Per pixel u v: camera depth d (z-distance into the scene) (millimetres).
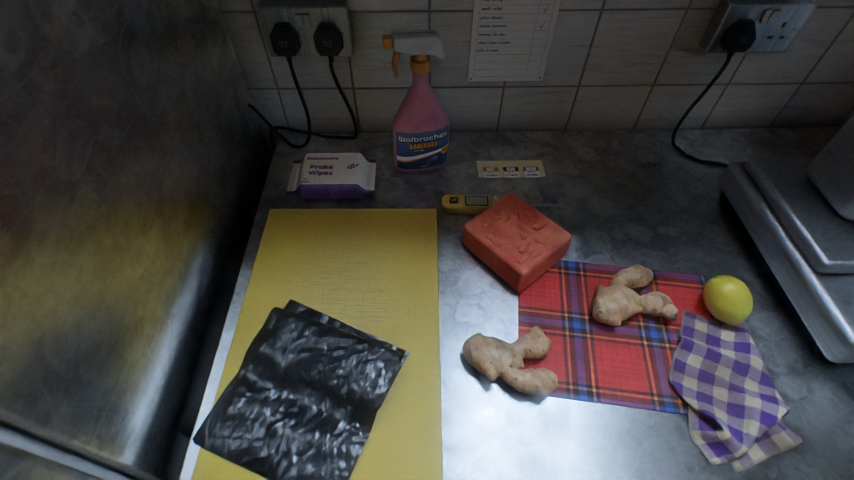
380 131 973
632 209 824
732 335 660
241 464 541
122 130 498
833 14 798
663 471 551
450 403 601
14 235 365
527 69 864
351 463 539
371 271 720
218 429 562
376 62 847
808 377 627
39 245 388
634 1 771
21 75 373
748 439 555
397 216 795
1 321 353
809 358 644
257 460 542
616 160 908
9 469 358
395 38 680
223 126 755
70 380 420
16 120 368
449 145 935
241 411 574
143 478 537
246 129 856
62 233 413
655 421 588
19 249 369
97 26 462
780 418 569
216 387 614
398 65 853
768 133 963
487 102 922
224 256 751
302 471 533
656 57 853
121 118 497
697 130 969
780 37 796
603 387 614
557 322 676
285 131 968
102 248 464
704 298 670
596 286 716
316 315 668
